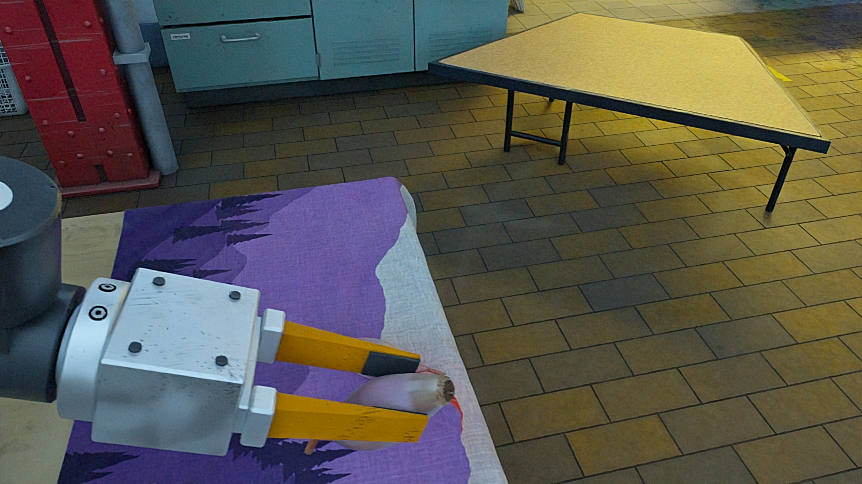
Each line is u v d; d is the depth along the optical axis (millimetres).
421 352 691
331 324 726
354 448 388
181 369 302
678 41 2609
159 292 336
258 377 665
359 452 595
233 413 321
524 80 2308
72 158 2317
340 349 382
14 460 589
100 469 580
